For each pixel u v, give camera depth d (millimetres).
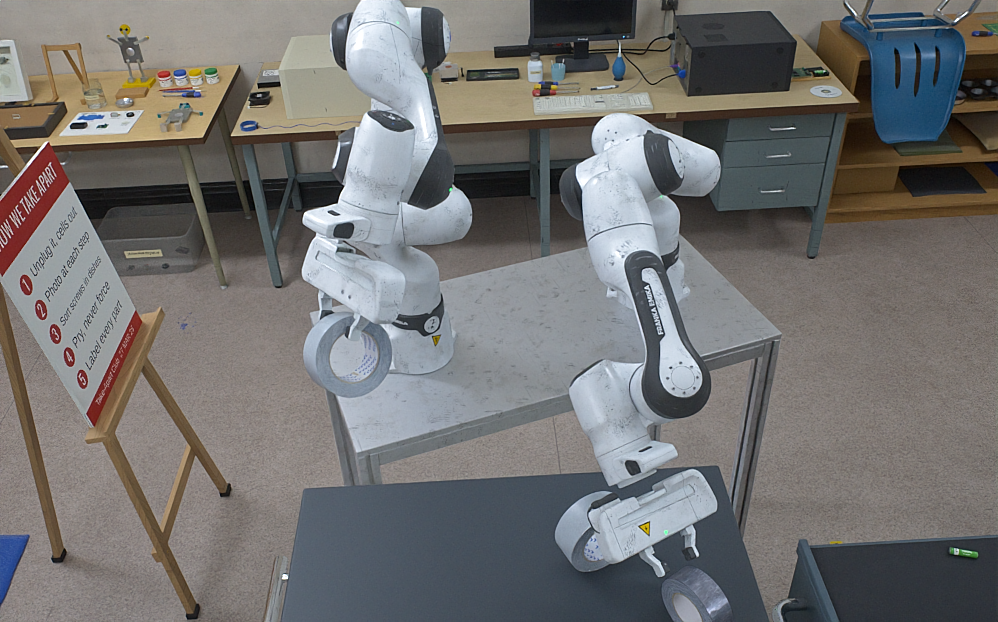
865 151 4047
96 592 2656
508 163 4319
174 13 3879
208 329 3674
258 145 4258
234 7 3874
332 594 1429
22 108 3615
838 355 3383
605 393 1348
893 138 3713
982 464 2918
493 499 1574
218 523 2849
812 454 2984
